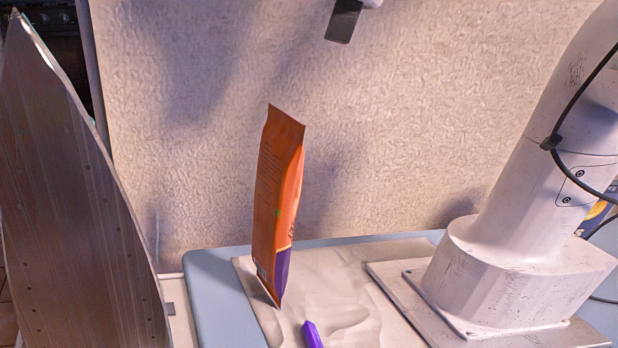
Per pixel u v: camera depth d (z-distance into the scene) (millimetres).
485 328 414
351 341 420
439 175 603
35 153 215
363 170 579
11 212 236
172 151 520
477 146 578
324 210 616
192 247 628
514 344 404
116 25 421
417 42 473
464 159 590
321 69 479
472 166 600
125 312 303
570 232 359
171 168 536
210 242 627
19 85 193
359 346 415
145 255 270
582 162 314
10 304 1897
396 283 480
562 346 402
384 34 463
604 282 496
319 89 494
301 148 328
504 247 379
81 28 445
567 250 393
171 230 602
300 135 326
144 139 505
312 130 528
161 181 546
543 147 320
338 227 642
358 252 547
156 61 449
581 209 340
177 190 559
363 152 560
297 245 564
